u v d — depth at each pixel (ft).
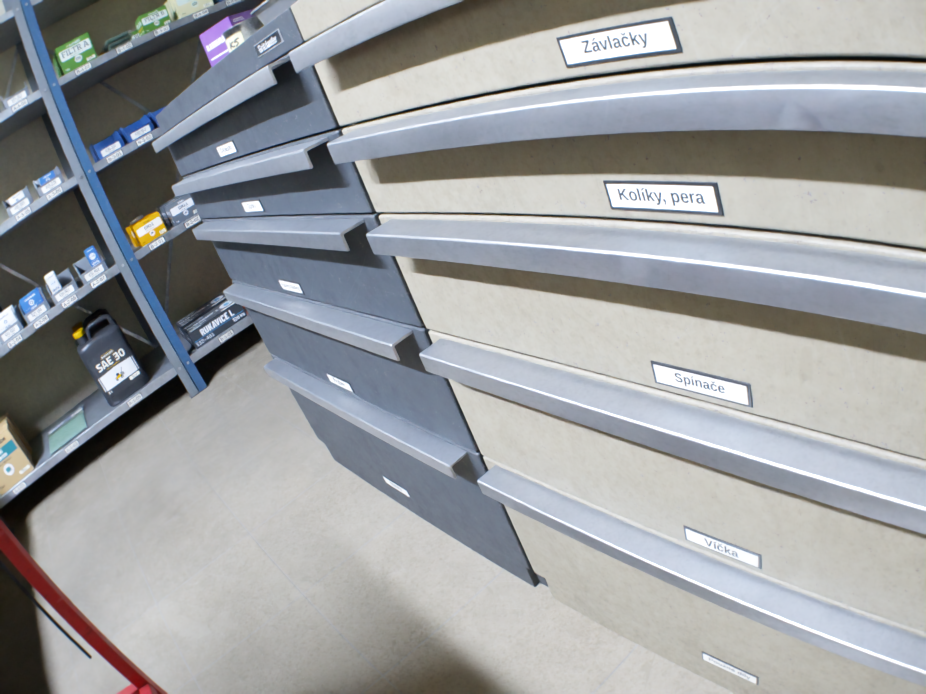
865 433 1.179
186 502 5.302
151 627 3.944
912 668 1.211
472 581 3.521
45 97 5.446
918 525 1.031
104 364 6.594
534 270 1.583
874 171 0.878
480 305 2.086
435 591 3.544
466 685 2.896
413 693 2.944
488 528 3.258
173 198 7.378
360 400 3.603
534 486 2.516
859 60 0.799
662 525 2.006
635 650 2.743
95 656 3.785
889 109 0.706
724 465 1.440
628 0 1.049
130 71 7.111
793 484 1.285
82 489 6.284
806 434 1.325
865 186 0.908
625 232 1.408
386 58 1.688
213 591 4.128
